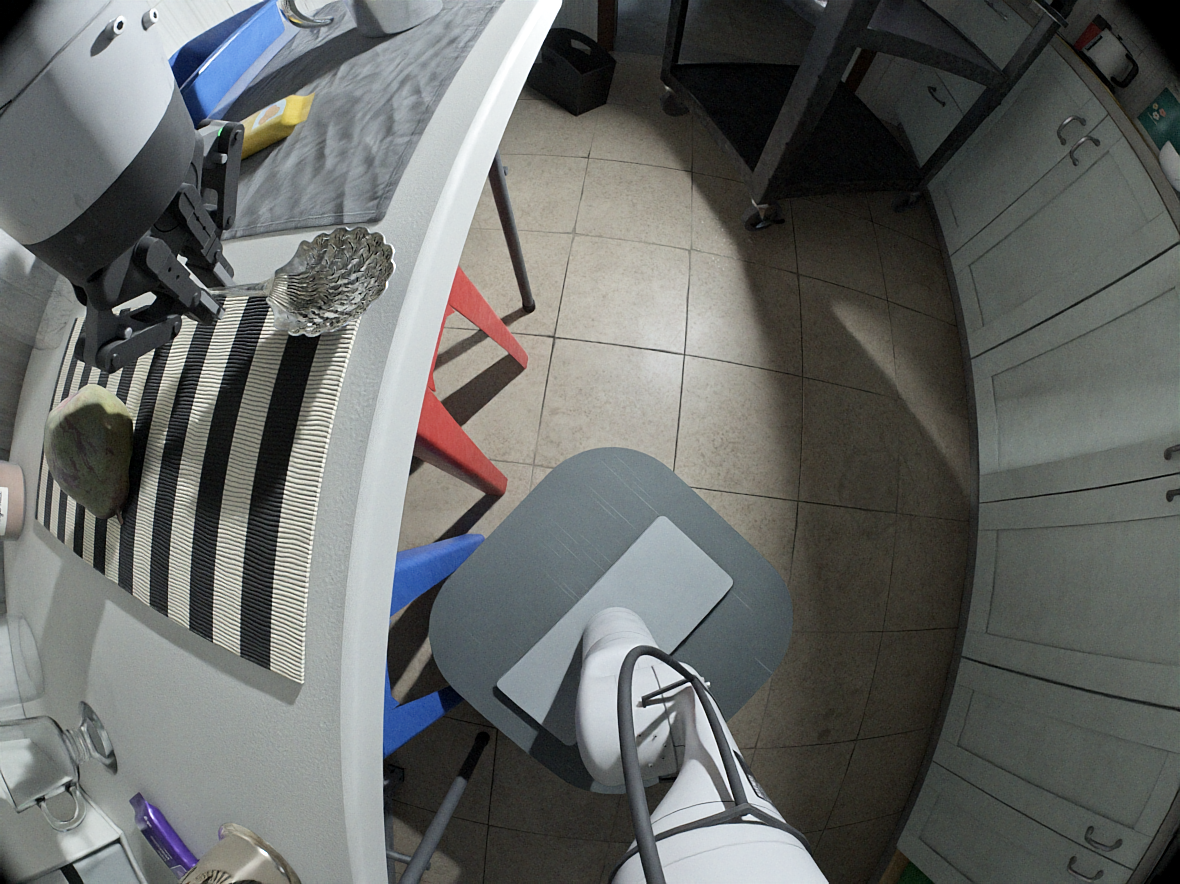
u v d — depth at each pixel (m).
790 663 0.861
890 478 0.921
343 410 0.194
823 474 0.925
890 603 0.874
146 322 0.133
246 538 0.182
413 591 0.574
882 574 0.886
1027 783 0.381
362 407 0.194
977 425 0.901
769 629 0.593
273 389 0.193
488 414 0.955
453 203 0.218
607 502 0.625
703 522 0.619
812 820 0.785
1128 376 0.349
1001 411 0.758
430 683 0.865
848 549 0.898
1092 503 0.444
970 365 0.932
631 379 0.963
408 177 0.216
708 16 1.236
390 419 0.199
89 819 0.112
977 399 0.846
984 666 0.662
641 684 0.293
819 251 1.017
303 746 0.168
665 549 0.604
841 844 0.762
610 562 0.612
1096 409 0.446
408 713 0.502
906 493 0.914
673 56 0.878
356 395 0.195
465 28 0.246
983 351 0.817
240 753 0.165
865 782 0.796
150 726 0.164
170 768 0.159
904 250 1.024
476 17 0.249
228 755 0.164
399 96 0.230
